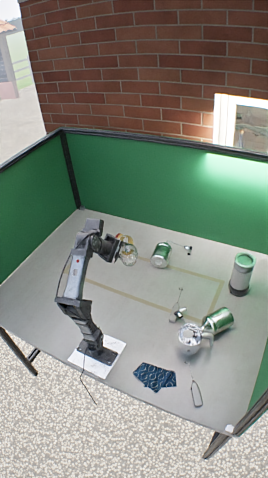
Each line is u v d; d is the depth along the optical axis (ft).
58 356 4.262
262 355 3.937
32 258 6.009
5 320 4.836
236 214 5.281
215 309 4.680
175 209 5.907
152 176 5.671
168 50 4.353
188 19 3.880
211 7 3.608
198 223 5.844
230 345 4.145
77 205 7.153
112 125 5.816
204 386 3.707
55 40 5.102
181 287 5.110
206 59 4.175
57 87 5.814
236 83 4.198
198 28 3.908
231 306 4.685
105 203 6.761
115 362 4.118
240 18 3.530
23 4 4.817
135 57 4.682
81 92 5.638
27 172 5.466
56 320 4.788
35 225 6.039
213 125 4.838
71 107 5.989
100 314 4.825
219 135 5.362
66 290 3.233
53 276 5.574
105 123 5.862
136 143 5.368
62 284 5.401
